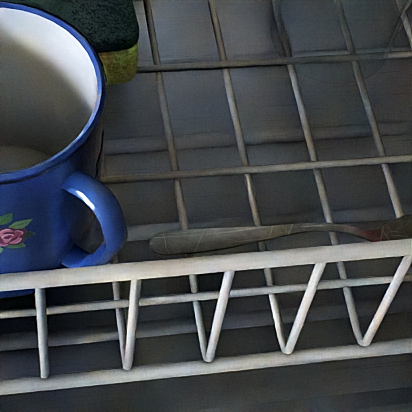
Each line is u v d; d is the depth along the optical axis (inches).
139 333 17.89
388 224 18.49
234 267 14.32
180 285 18.53
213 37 21.60
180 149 20.05
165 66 20.14
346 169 20.16
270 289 17.82
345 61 21.58
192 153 20.03
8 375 17.36
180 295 17.61
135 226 18.98
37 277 13.90
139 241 18.92
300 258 14.44
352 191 19.91
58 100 17.15
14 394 17.20
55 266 16.82
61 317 18.00
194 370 17.01
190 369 16.98
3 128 18.14
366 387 17.83
